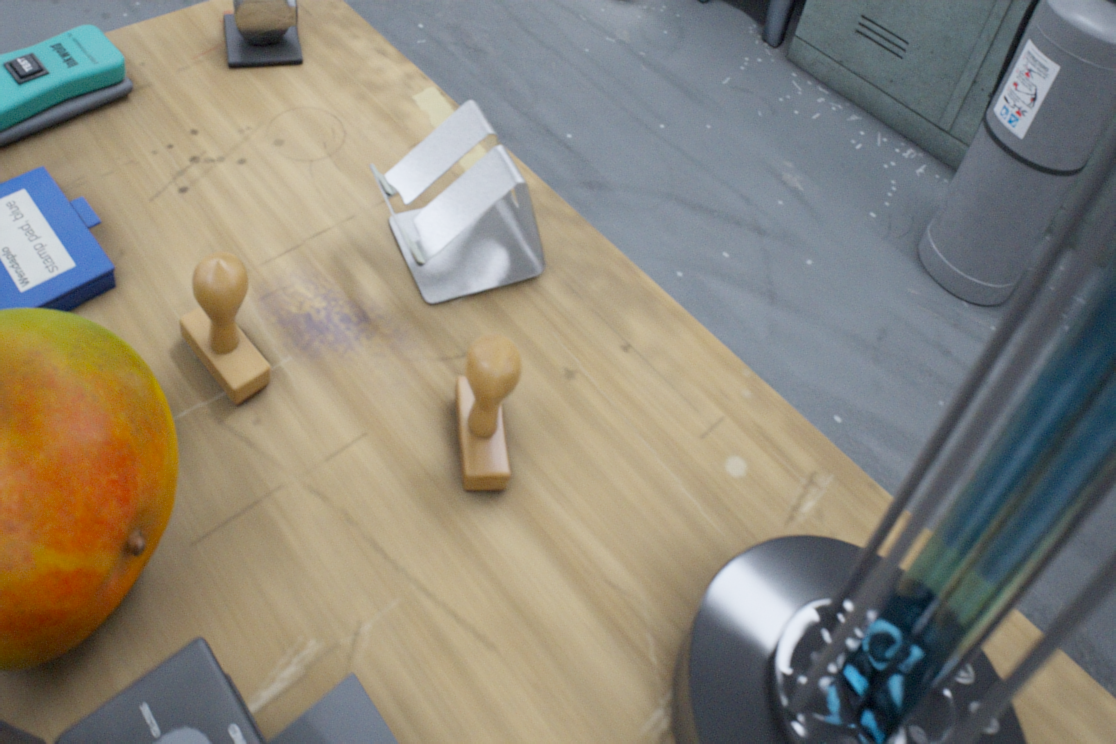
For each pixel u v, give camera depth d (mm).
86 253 574
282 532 473
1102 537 1549
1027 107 1730
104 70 691
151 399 416
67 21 2289
